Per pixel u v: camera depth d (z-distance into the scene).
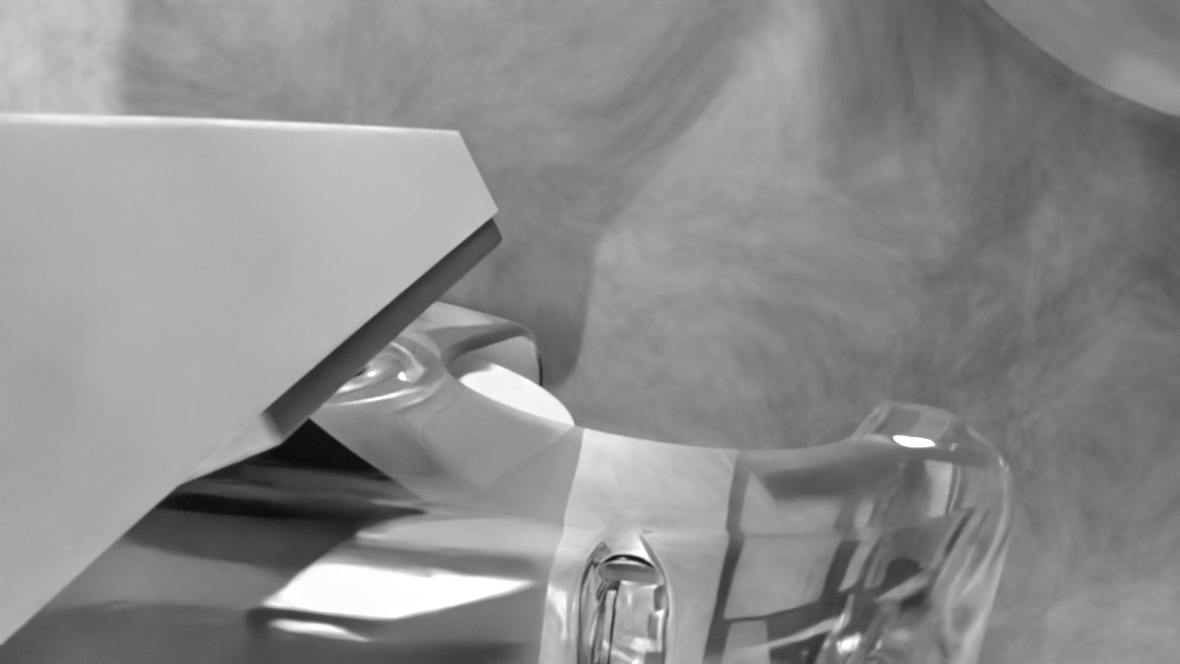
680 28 0.121
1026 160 0.121
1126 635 0.131
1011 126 0.121
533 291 0.127
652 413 0.129
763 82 0.121
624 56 0.122
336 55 0.123
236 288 0.051
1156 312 0.123
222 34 0.124
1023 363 0.126
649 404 0.129
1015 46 0.119
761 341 0.127
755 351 0.127
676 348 0.128
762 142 0.123
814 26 0.120
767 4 0.120
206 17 0.123
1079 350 0.125
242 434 0.052
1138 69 0.096
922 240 0.124
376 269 0.063
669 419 0.129
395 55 0.123
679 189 0.124
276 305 0.054
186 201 0.050
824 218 0.124
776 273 0.125
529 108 0.123
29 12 0.124
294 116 0.125
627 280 0.126
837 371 0.127
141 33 0.124
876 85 0.121
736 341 0.127
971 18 0.119
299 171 0.059
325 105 0.124
